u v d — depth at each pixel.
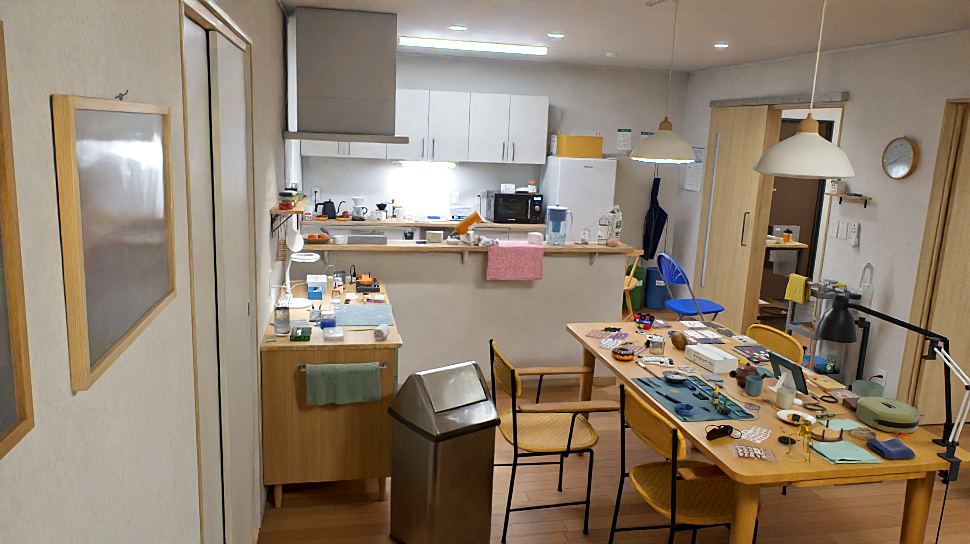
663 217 7.164
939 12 3.452
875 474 2.209
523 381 4.726
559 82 6.716
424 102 6.173
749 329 3.716
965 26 3.801
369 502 3.213
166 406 1.334
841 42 4.577
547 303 4.657
